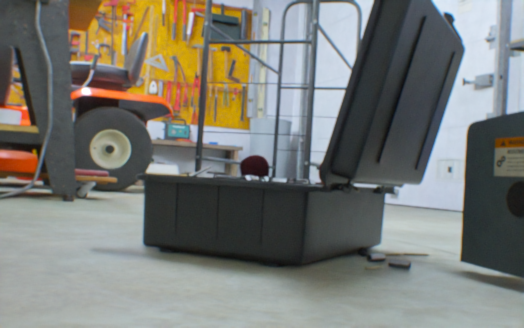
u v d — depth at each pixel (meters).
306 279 0.797
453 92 3.844
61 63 2.280
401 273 0.908
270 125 5.617
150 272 0.776
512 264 0.911
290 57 6.234
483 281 0.877
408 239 1.518
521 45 2.856
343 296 0.693
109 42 5.517
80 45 5.418
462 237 1.017
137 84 5.564
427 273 0.925
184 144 5.475
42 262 0.803
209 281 0.737
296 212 0.871
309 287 0.738
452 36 1.070
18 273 0.711
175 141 5.443
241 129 6.019
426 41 0.941
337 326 0.545
